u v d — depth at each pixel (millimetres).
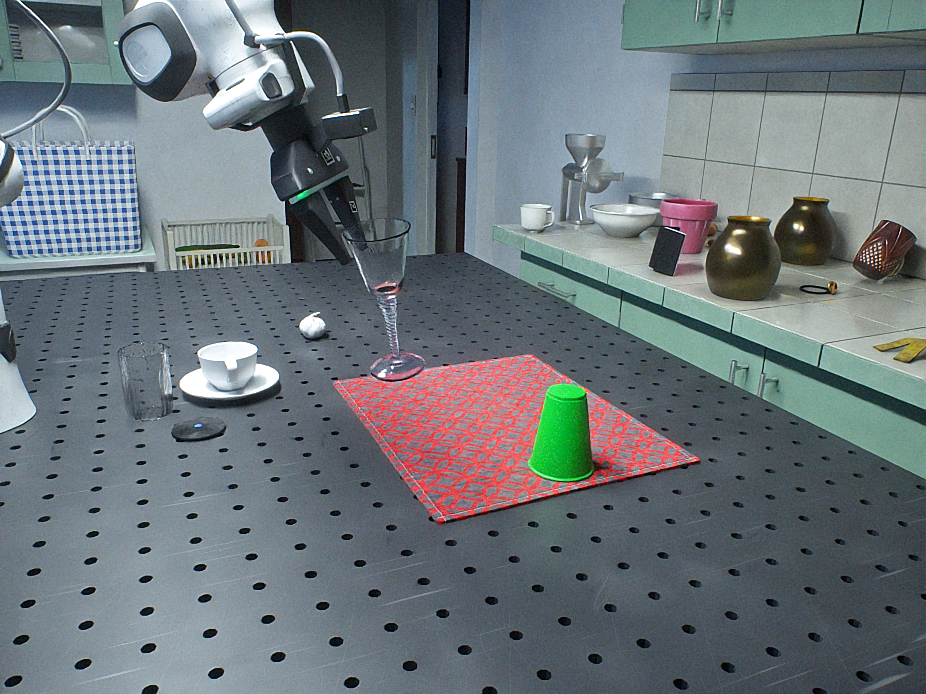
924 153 1648
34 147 2212
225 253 2915
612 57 2620
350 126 736
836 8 1459
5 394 1019
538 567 756
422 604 697
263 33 716
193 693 587
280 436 1026
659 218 2297
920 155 1657
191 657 624
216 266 2806
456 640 652
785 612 700
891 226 1616
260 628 660
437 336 1466
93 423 1049
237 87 688
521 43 3166
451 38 4810
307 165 745
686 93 2296
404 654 634
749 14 1653
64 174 2269
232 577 728
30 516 821
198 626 661
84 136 2257
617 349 1419
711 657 641
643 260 1806
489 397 1167
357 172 4816
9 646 631
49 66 2369
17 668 608
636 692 601
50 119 2689
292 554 766
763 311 1395
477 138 3425
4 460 940
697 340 1551
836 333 1273
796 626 682
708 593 724
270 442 1008
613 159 2683
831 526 845
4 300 1626
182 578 724
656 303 1589
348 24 4514
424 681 606
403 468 939
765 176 2056
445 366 1294
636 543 802
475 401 1150
